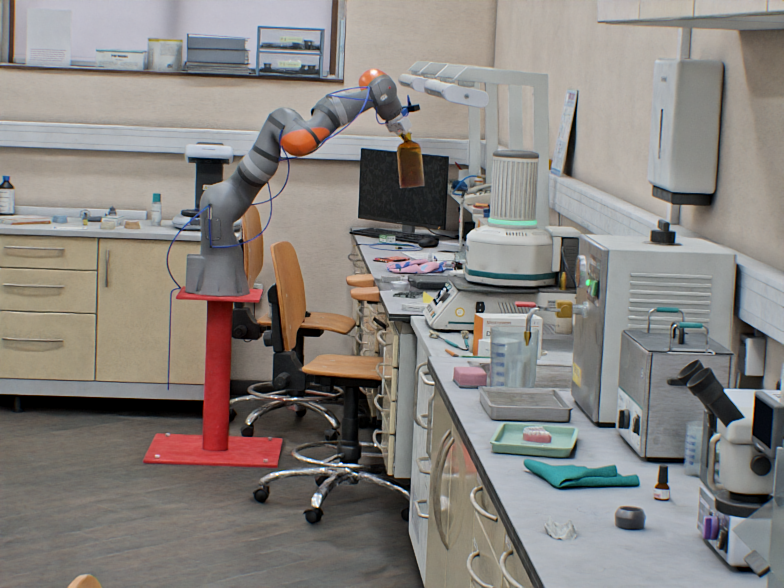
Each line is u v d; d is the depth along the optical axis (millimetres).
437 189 8646
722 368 3699
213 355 7827
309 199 9127
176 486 7282
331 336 9217
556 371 4827
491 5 9063
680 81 4500
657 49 5291
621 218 5408
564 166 6857
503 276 5893
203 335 8536
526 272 5897
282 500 7133
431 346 5616
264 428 8446
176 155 9062
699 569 2958
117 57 9012
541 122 6619
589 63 6401
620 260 4006
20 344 8491
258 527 6722
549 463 3676
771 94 4080
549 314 5903
